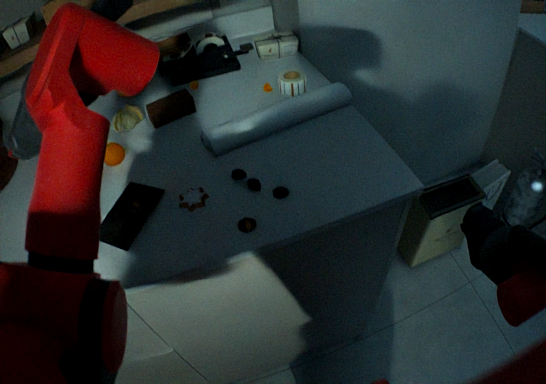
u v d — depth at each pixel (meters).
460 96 1.459
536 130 1.410
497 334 1.226
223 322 0.800
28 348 0.174
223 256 0.602
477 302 1.353
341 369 1.261
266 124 0.780
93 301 0.226
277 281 0.741
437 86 1.367
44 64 0.247
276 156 0.758
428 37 1.174
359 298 0.983
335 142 0.771
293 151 0.763
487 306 1.328
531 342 1.152
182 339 0.803
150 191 0.719
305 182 0.699
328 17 1.013
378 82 1.256
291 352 1.137
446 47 1.232
